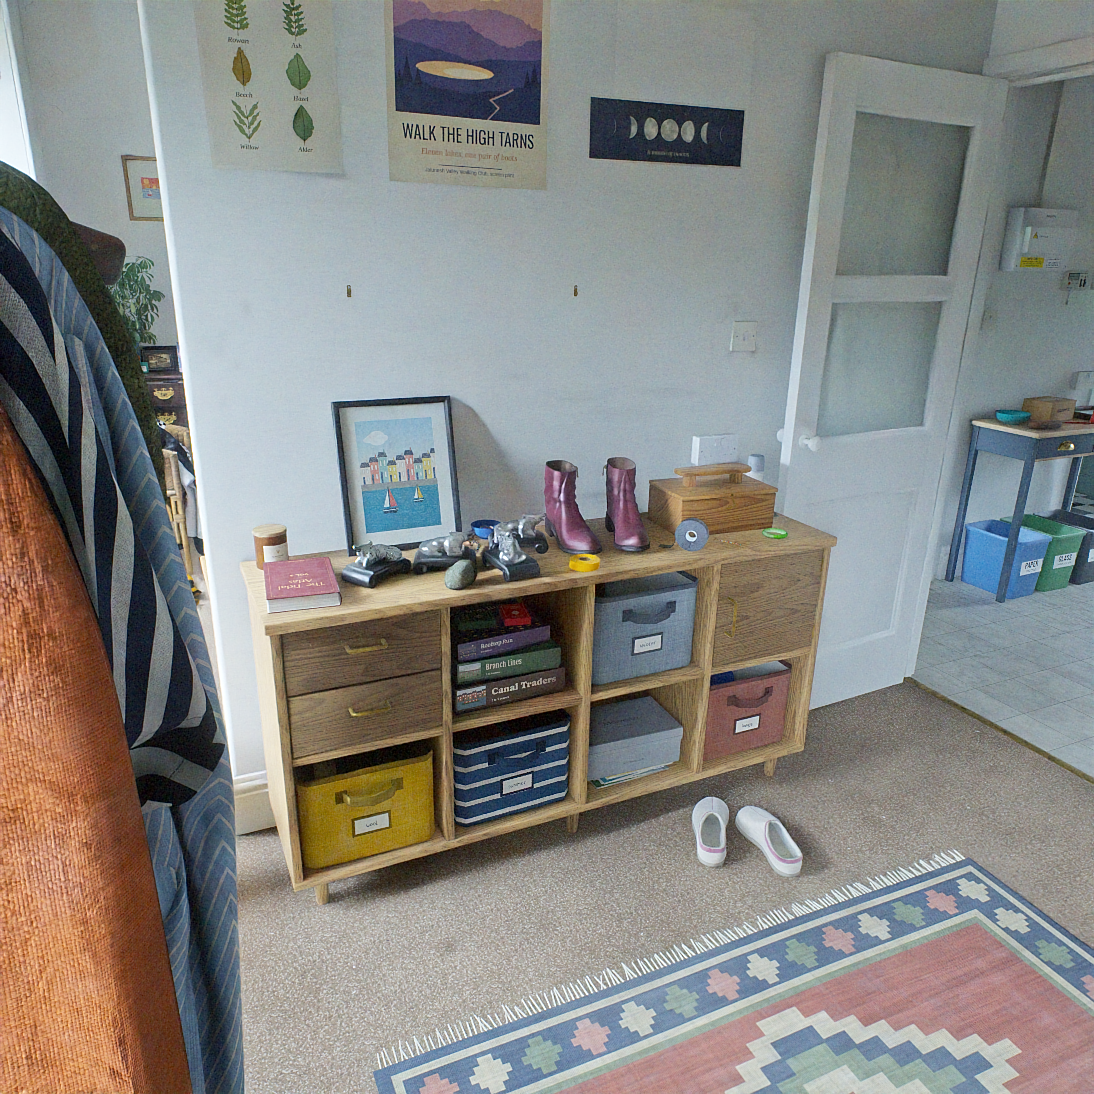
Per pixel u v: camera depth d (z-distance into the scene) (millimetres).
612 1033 1745
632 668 2239
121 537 268
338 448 2084
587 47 2078
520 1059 1685
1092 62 2324
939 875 2210
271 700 1892
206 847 389
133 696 278
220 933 399
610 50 2103
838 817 2440
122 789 247
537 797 2241
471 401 2235
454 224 2075
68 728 227
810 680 2498
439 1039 1730
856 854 2290
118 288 4897
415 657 1921
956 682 3230
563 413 2360
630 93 2158
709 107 2258
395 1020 1772
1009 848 2325
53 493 248
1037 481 4379
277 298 1958
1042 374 4141
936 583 4211
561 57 2059
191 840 387
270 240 1915
